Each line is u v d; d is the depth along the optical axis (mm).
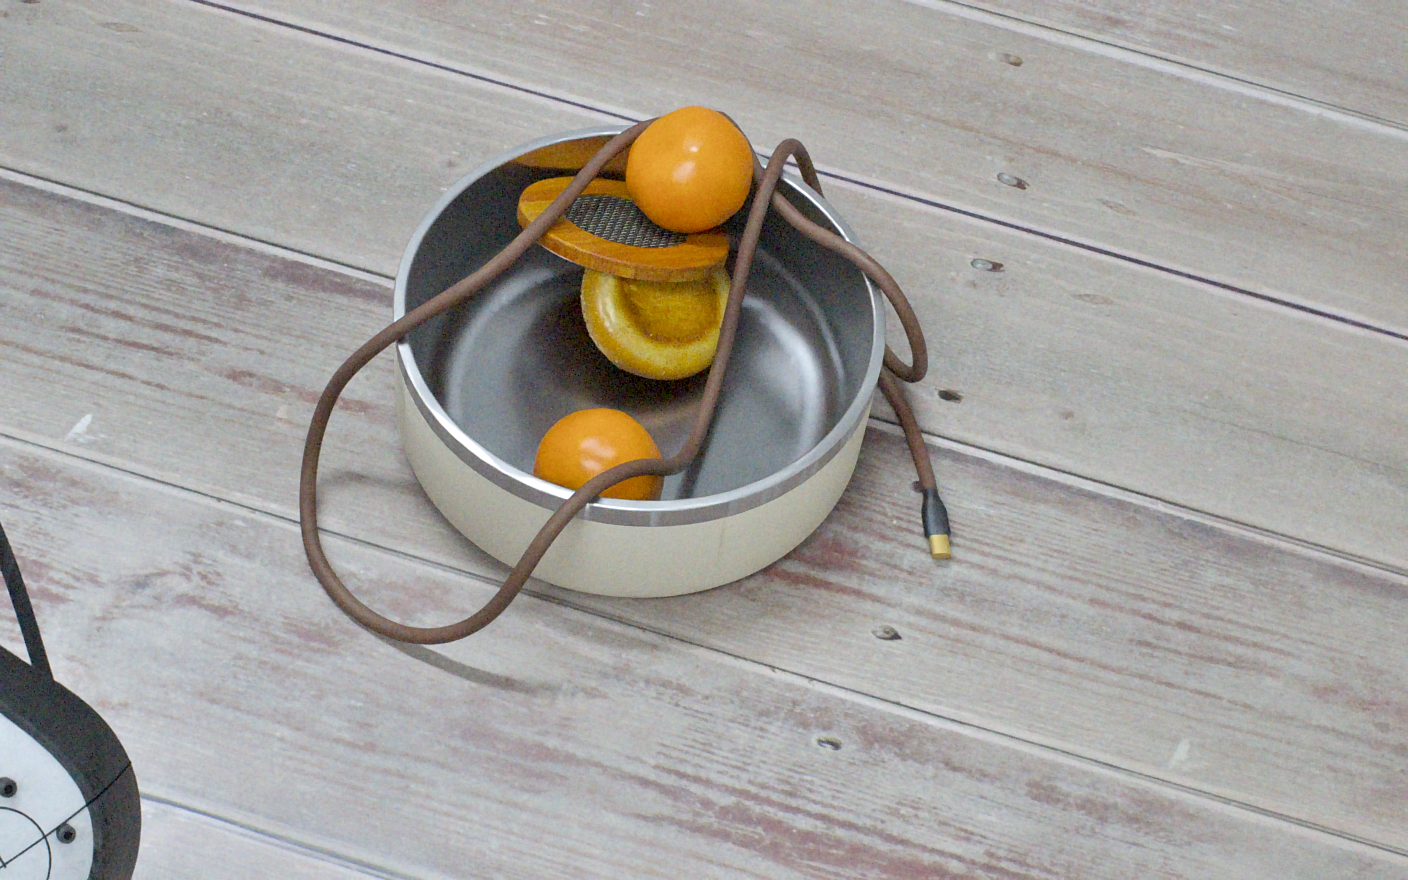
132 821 711
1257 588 1194
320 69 1331
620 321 1187
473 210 1206
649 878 1080
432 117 1319
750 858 1090
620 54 1356
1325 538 1215
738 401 1217
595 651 1142
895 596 1174
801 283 1242
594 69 1348
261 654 1126
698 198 1167
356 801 1088
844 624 1162
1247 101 1379
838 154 1329
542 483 1095
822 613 1165
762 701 1135
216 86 1318
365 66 1335
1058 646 1166
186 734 1099
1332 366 1277
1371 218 1338
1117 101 1370
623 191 1225
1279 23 1417
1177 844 1112
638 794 1103
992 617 1172
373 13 1358
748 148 1185
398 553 1163
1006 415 1240
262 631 1133
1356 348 1285
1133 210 1325
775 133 1334
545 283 1249
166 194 1273
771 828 1099
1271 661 1171
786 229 1229
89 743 694
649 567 1129
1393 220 1338
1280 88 1387
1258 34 1410
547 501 1098
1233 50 1401
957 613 1171
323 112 1314
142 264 1246
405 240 1269
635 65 1353
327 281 1250
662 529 1104
